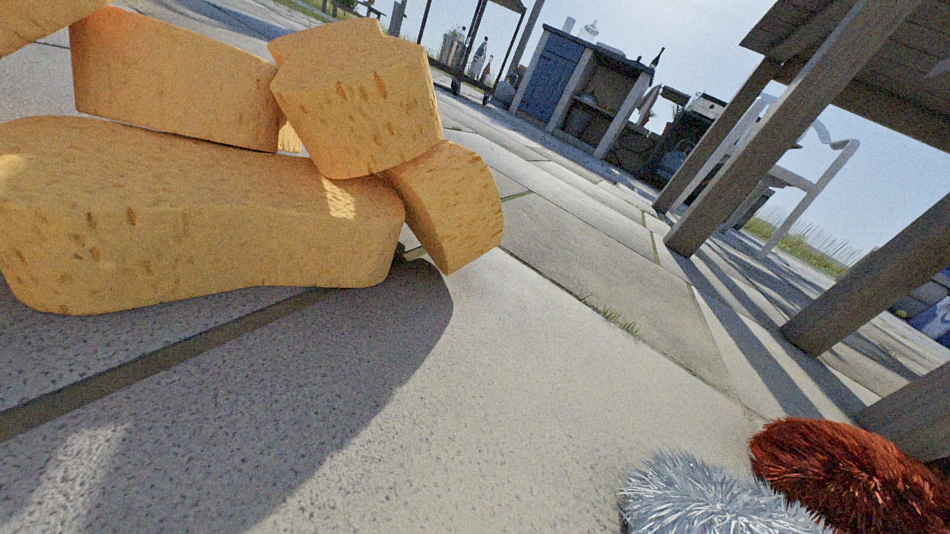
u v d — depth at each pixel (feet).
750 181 2.228
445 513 0.406
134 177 0.426
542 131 10.121
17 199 0.325
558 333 0.865
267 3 6.484
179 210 0.416
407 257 0.888
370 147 0.603
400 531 0.371
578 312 1.014
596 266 1.459
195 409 0.385
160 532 0.295
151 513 0.302
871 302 1.567
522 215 1.631
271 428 0.403
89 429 0.331
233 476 0.350
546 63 10.346
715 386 1.013
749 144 2.171
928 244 1.415
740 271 3.326
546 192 2.375
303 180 0.619
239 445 0.375
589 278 1.298
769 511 0.427
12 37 0.394
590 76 11.051
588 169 5.603
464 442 0.497
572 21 10.777
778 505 0.446
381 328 0.618
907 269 1.472
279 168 0.615
